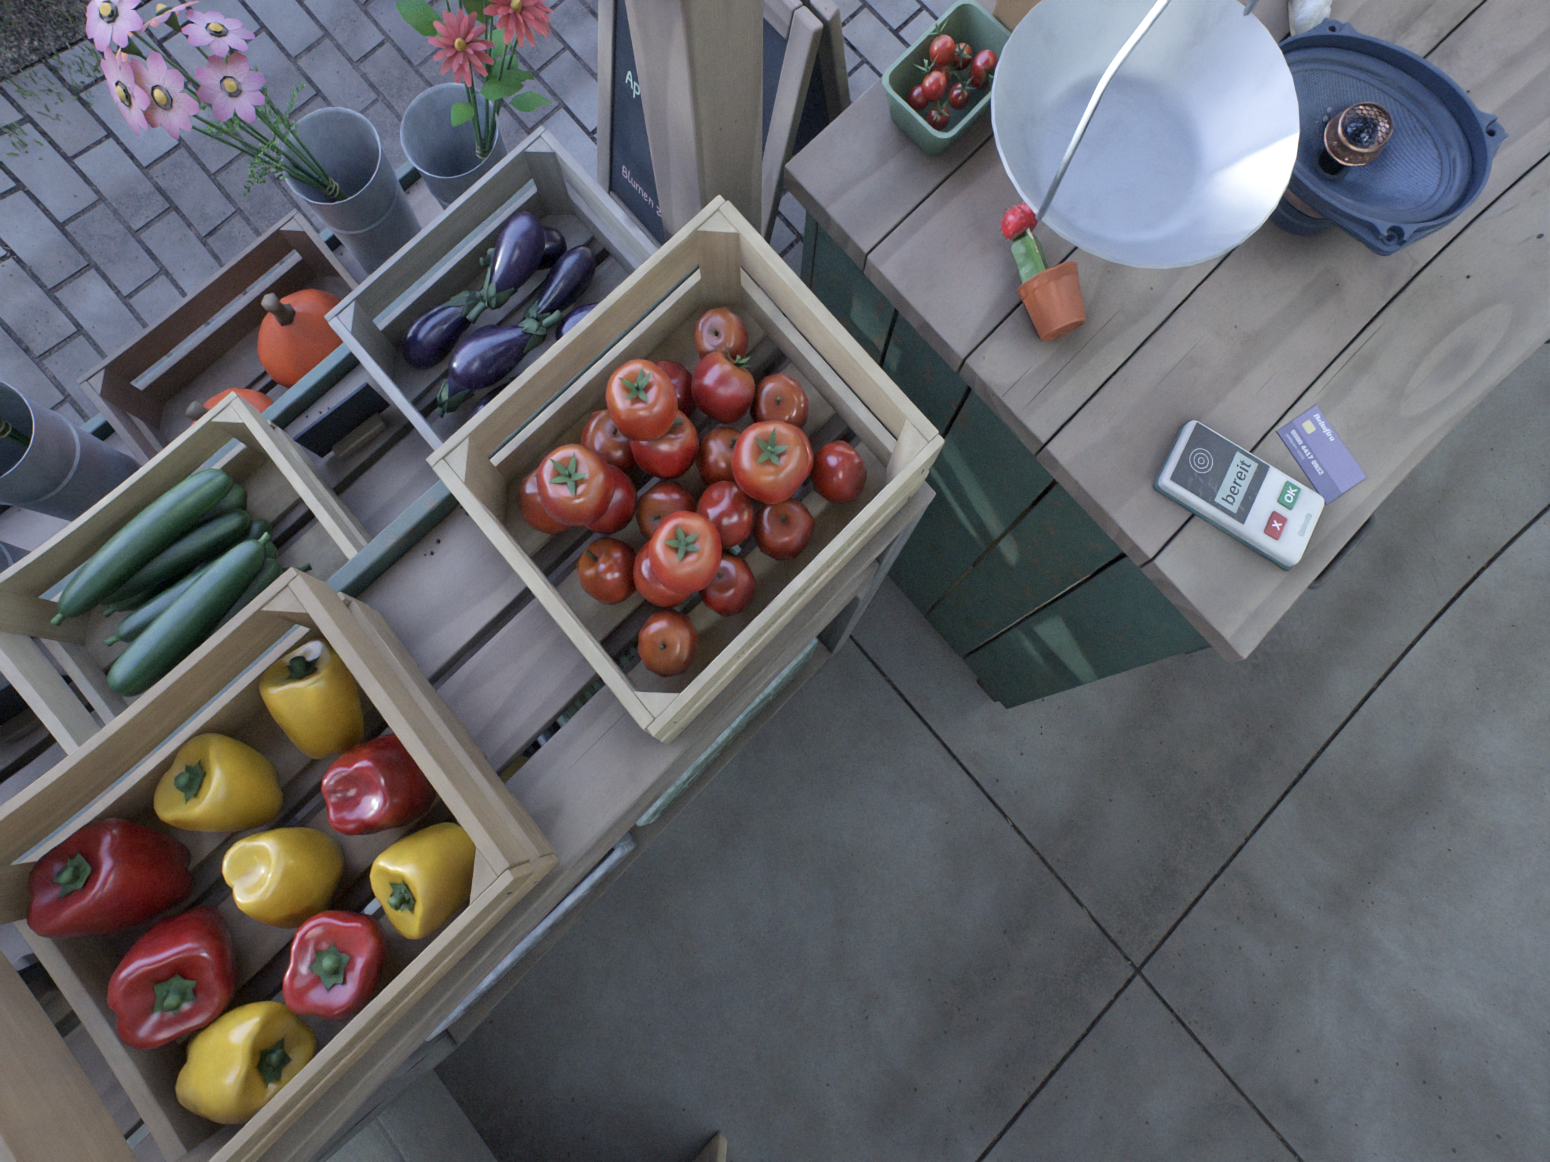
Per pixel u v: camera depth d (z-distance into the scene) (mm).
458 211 1052
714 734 970
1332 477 912
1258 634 881
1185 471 890
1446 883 1705
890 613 1800
